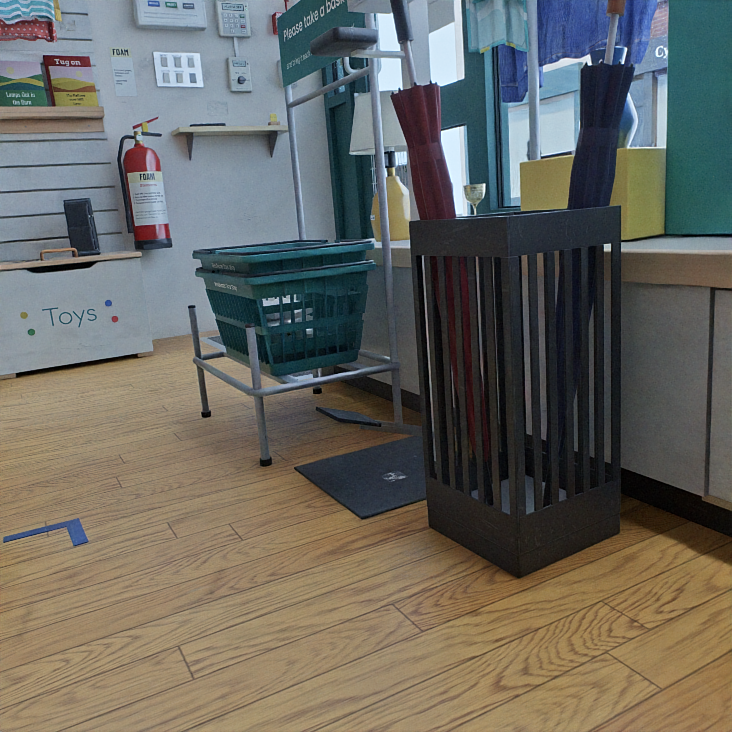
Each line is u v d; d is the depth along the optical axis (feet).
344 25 4.876
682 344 3.206
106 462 5.114
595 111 2.959
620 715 2.247
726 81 3.590
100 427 6.044
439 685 2.455
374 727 2.281
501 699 2.362
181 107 10.247
